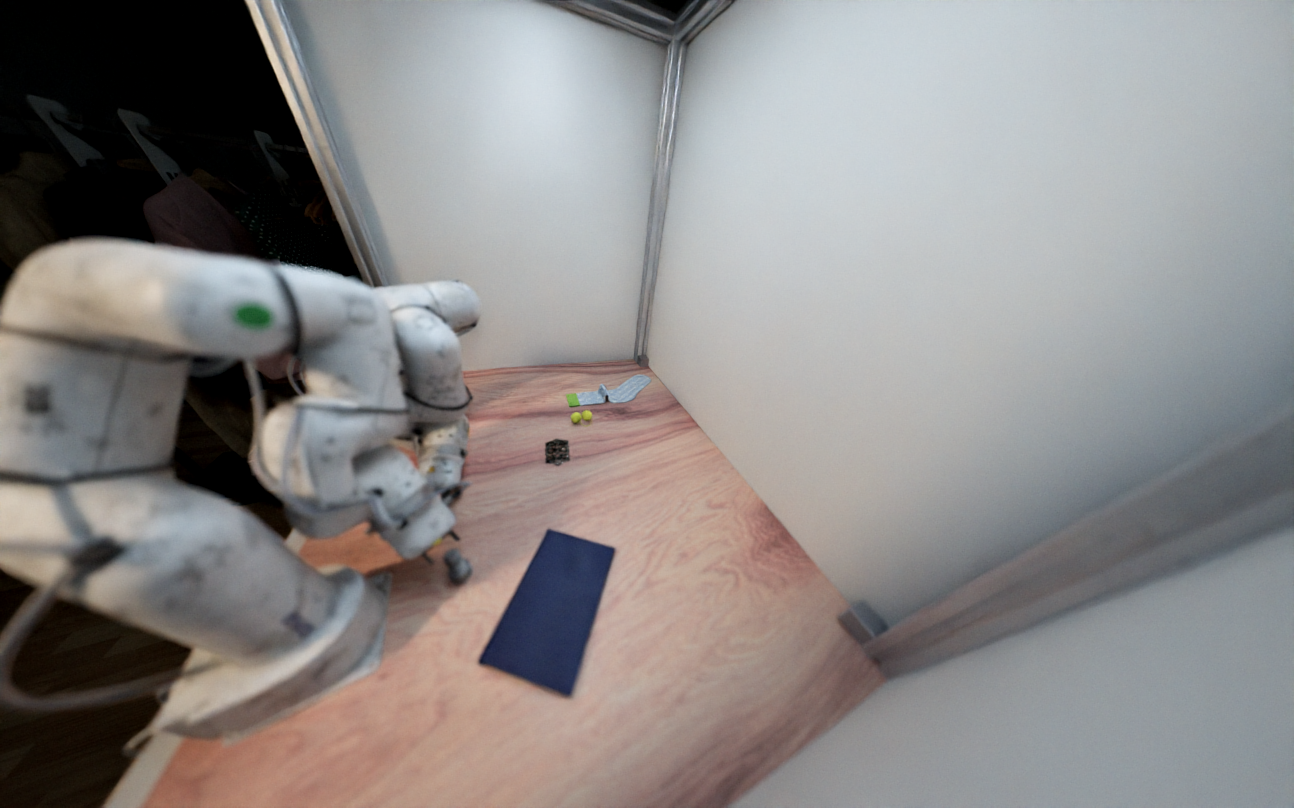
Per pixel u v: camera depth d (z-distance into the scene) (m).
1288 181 0.161
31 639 0.906
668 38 0.650
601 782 0.282
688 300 0.796
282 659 0.278
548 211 0.786
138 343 0.221
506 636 0.364
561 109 0.678
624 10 0.597
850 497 0.430
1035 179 0.242
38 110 0.664
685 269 0.791
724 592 0.447
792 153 0.451
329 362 0.276
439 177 0.670
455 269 0.784
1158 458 0.207
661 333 0.983
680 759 0.299
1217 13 0.172
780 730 0.325
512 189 0.731
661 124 0.752
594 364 1.093
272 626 0.260
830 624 0.423
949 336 0.306
